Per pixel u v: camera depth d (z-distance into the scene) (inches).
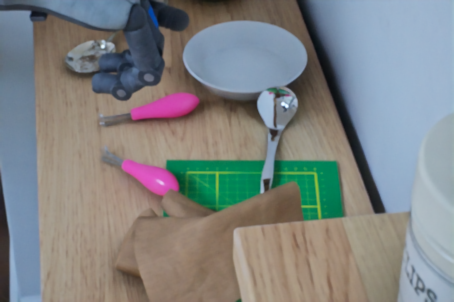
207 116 49.11
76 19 38.83
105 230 43.54
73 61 52.10
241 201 44.66
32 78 66.29
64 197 44.99
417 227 19.20
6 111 67.46
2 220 89.63
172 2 56.24
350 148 47.53
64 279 41.51
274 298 21.73
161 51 41.55
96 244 42.94
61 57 52.49
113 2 38.89
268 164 45.96
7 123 68.00
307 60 52.44
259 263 22.46
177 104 48.39
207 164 46.40
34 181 71.03
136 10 39.27
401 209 43.29
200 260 39.87
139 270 40.00
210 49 52.47
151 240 40.33
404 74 41.35
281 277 22.16
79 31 54.18
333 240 22.98
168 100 48.46
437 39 37.20
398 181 43.38
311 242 22.93
